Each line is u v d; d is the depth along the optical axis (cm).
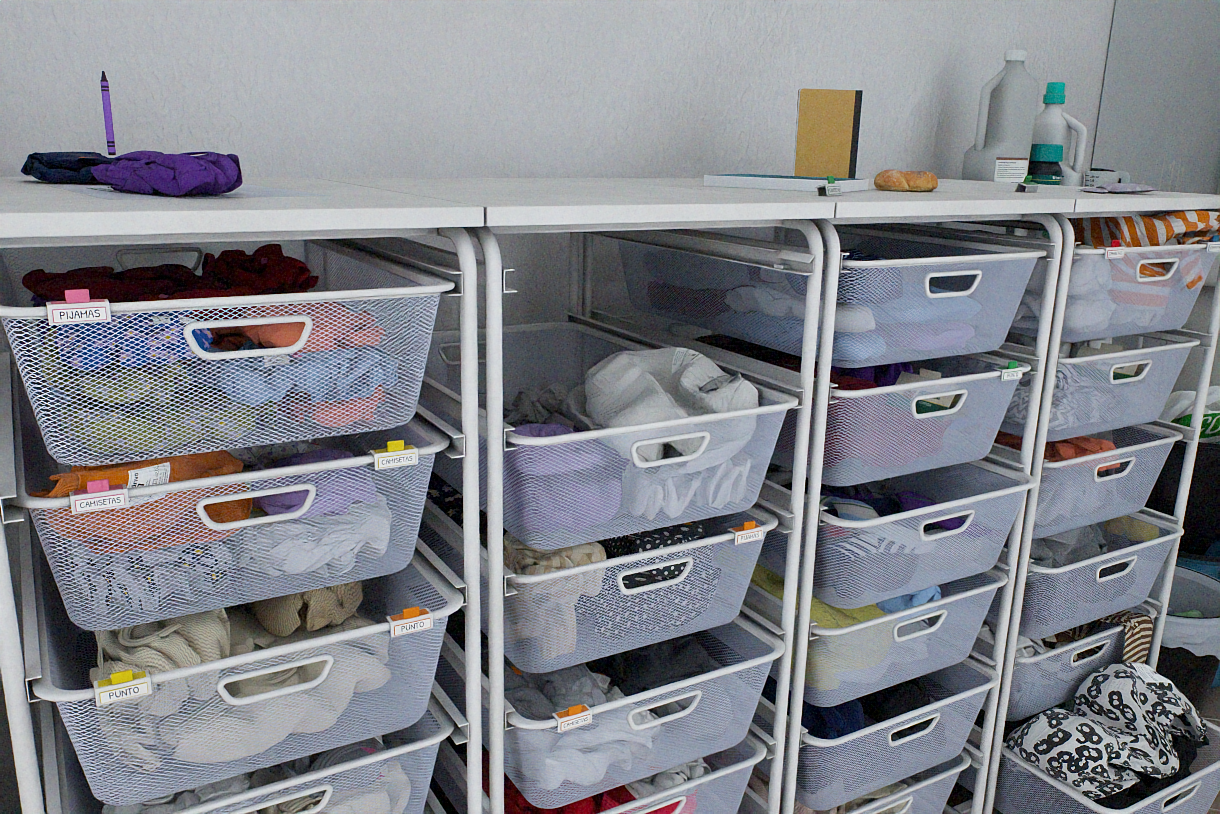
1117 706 158.0
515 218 93.4
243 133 147.0
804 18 192.9
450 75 160.5
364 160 156.8
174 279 114.1
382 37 153.8
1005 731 167.2
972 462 149.2
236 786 102.9
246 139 147.4
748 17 186.4
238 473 87.2
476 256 170.2
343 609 108.7
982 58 219.6
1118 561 158.0
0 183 108.9
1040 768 153.9
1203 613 193.4
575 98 172.6
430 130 161.0
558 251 177.9
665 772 130.4
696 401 123.0
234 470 95.8
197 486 85.3
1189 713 155.6
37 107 133.3
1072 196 140.7
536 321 179.0
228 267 121.2
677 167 186.3
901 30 206.0
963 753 157.4
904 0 204.5
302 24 147.5
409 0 154.5
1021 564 149.1
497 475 99.4
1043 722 155.3
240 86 145.3
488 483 99.9
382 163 158.4
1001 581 144.7
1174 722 160.0
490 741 107.6
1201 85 261.5
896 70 207.8
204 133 144.3
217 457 97.1
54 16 131.9
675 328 194.9
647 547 121.5
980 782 157.3
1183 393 203.2
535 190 121.6
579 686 120.0
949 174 222.9
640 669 128.7
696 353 126.6
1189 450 166.0
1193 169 268.5
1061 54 232.1
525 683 124.0
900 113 211.2
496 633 103.9
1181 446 201.3
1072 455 168.1
